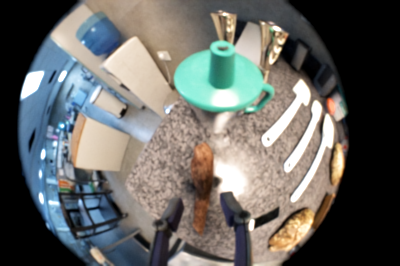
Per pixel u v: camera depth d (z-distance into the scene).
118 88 0.936
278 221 0.051
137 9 0.199
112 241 0.774
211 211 0.104
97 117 2.124
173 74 0.816
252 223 0.073
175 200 0.075
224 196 0.066
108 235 0.861
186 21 0.258
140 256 0.432
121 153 1.271
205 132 0.145
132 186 0.153
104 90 1.150
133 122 1.462
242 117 0.134
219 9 0.139
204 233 0.091
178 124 0.164
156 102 0.969
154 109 0.999
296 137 0.088
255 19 0.103
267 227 0.056
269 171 0.095
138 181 0.153
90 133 0.770
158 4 0.171
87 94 4.056
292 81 0.109
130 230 0.862
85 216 0.454
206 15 0.191
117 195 1.142
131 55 0.494
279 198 0.071
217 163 0.126
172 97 0.688
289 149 0.090
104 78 0.721
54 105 2.004
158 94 0.933
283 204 0.062
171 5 0.175
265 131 0.115
